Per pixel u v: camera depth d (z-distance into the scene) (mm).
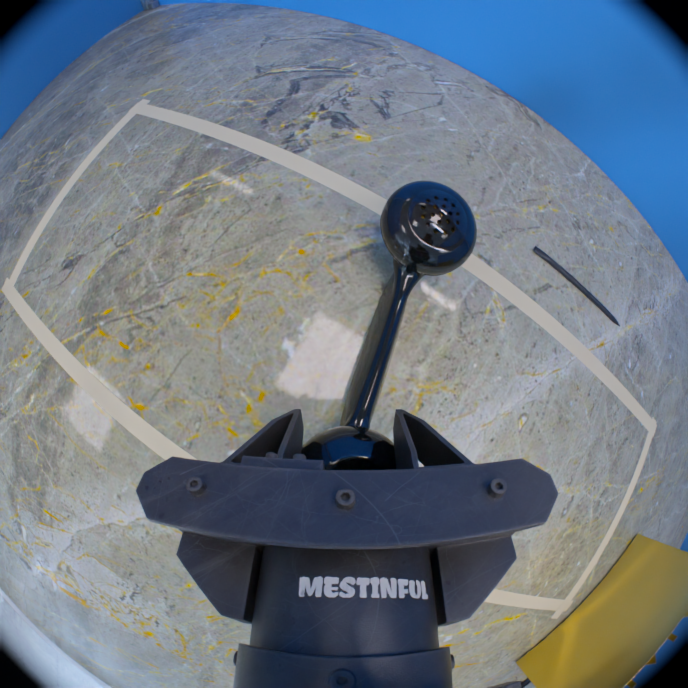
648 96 137
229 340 217
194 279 220
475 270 240
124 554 185
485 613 203
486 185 254
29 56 147
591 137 253
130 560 185
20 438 185
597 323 248
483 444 223
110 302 211
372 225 237
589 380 240
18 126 222
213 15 270
